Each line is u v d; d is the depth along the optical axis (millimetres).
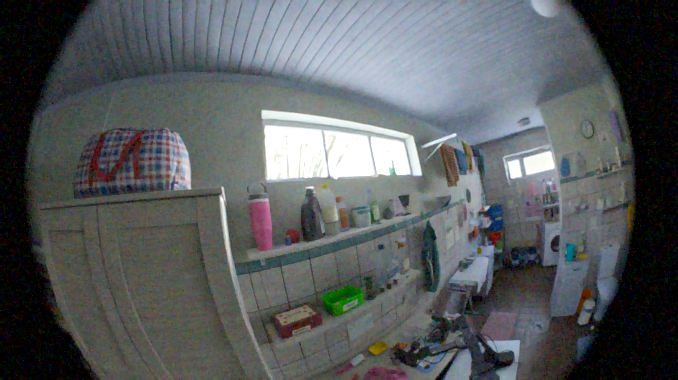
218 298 295
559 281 733
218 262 314
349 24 604
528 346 564
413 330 1003
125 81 432
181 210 292
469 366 513
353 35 674
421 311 1326
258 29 552
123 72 379
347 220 965
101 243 162
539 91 858
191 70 641
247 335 303
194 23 393
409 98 1319
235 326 296
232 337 283
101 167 227
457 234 1910
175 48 463
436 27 575
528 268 1881
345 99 1219
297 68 871
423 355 562
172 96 623
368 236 1116
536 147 2012
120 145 274
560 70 421
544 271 1473
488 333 1162
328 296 857
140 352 134
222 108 769
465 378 438
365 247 1089
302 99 1032
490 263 1920
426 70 945
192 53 542
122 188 281
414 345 678
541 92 859
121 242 202
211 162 715
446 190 1873
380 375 623
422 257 1381
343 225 939
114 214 198
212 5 351
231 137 780
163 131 381
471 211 2371
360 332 956
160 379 127
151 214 253
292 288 809
